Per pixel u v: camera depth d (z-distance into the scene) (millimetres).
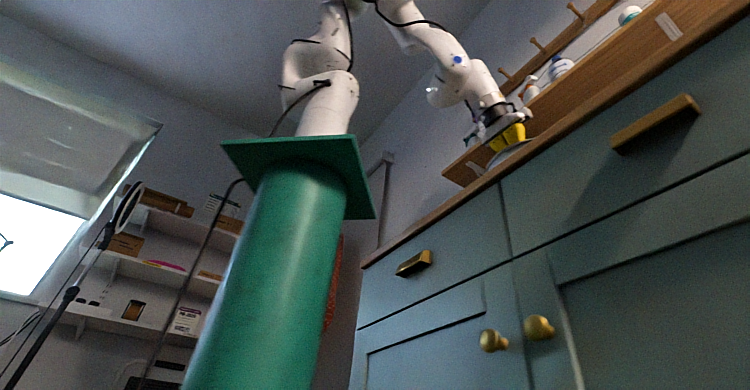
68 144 2074
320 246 511
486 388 483
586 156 492
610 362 371
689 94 408
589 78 941
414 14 839
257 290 435
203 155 2510
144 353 1797
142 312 1873
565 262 453
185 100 2631
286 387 395
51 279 1802
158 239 2085
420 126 2072
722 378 296
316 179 562
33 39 2219
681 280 348
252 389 374
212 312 440
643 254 381
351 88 776
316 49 801
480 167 1226
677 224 365
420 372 605
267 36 2204
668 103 405
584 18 1228
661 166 402
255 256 466
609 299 397
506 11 1766
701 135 380
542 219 512
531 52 1445
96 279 1828
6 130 1932
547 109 1026
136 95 2436
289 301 441
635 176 422
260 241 480
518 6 1686
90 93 2277
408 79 2391
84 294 1772
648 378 338
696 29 423
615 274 402
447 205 712
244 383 374
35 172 1916
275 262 461
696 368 312
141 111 2401
